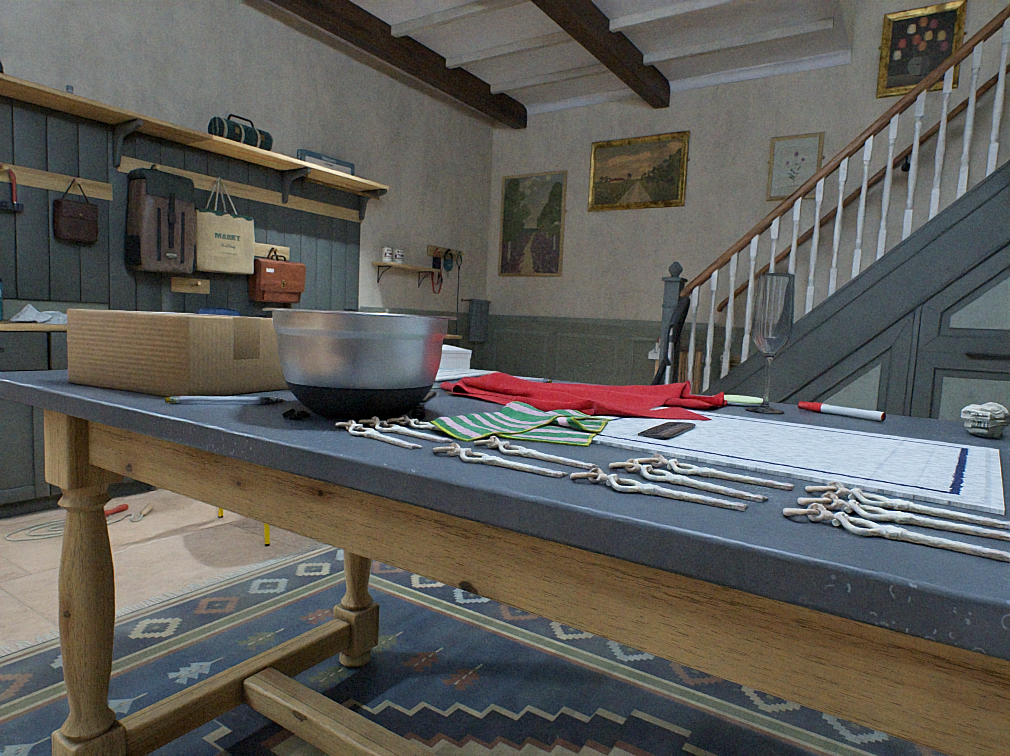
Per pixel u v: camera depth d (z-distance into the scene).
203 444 0.664
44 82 2.885
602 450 0.624
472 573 0.604
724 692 1.581
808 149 4.366
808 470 0.559
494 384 1.025
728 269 4.713
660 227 4.978
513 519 0.454
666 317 3.853
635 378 5.160
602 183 5.209
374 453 0.560
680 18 3.854
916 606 0.322
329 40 4.177
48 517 2.629
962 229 3.044
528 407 0.784
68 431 0.995
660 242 4.985
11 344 2.524
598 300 5.302
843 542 0.378
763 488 0.502
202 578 2.110
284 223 4.001
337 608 1.605
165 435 0.704
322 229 4.251
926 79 3.093
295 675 1.446
